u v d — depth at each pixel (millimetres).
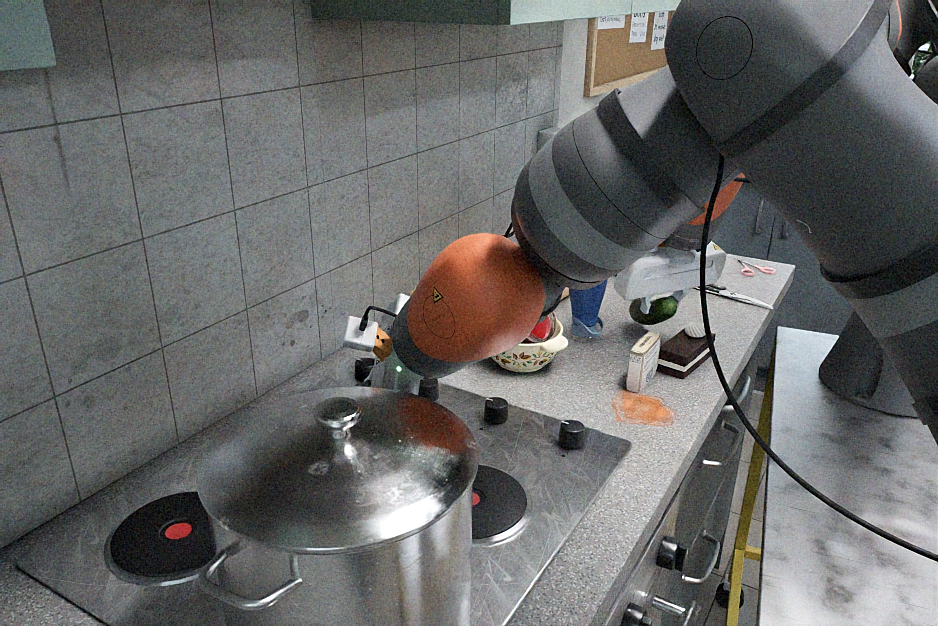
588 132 626
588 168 614
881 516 1075
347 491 594
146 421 993
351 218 1272
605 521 907
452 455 652
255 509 585
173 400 1024
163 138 921
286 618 597
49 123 797
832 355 1431
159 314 973
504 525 878
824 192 480
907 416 1324
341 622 594
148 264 942
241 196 1050
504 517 891
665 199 612
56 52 787
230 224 1044
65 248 843
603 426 1101
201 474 636
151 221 932
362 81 1219
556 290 846
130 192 898
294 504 584
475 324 755
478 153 1594
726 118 486
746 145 486
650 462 1019
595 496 943
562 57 1866
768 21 452
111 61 842
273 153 1085
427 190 1455
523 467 996
